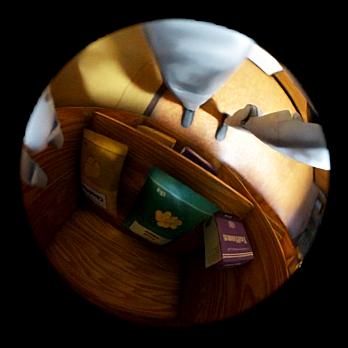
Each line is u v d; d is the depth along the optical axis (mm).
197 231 298
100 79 131
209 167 497
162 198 197
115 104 276
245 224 239
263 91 395
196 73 66
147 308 94
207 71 58
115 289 126
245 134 593
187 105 333
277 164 620
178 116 615
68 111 100
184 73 71
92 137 179
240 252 139
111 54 76
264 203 635
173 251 376
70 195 227
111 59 94
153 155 217
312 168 442
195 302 123
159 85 442
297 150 74
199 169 218
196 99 141
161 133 542
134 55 137
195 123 621
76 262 117
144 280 220
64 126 113
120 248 294
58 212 159
